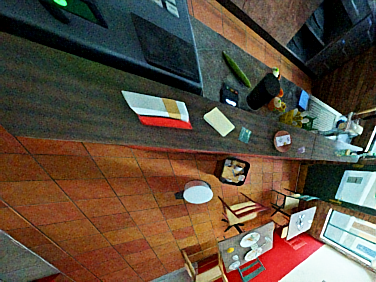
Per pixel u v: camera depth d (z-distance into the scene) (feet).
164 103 0.934
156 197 4.066
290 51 4.374
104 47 0.889
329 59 4.605
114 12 0.859
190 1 2.892
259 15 3.292
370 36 3.751
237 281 5.208
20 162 2.459
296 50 4.457
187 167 4.250
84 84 0.901
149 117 1.003
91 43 0.856
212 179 4.952
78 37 0.822
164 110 0.950
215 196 5.339
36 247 3.008
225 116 1.536
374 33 3.663
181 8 1.069
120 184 3.436
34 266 3.110
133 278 4.679
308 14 3.242
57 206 2.947
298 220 6.325
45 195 2.786
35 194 2.705
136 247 4.312
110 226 3.671
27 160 2.494
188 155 4.124
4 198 2.512
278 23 3.468
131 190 3.625
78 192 3.050
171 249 5.119
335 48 4.166
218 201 5.529
